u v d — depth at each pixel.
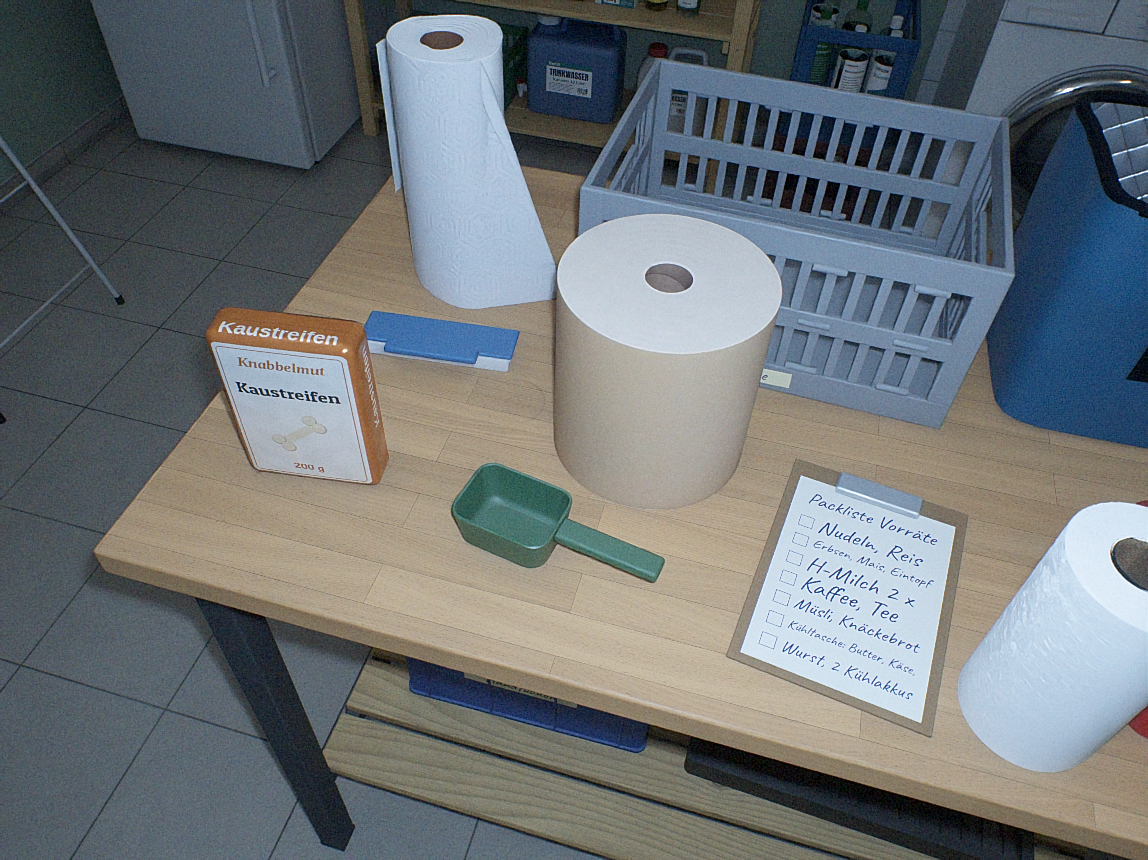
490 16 2.952
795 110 1.032
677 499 0.831
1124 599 0.550
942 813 1.248
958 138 0.997
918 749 0.687
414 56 0.852
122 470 1.953
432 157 0.916
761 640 0.743
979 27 2.182
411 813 1.475
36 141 2.656
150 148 2.864
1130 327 0.813
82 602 1.726
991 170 0.969
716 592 0.779
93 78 2.815
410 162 0.941
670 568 0.794
